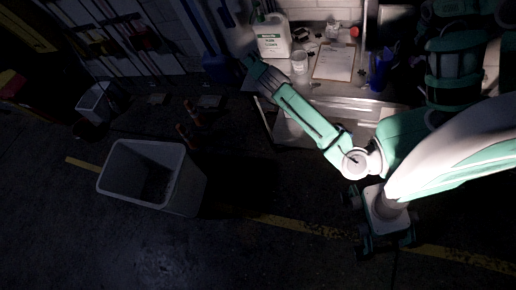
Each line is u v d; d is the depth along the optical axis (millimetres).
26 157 3464
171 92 2918
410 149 641
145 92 3102
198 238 2043
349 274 1596
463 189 1517
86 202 2603
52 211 2708
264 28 1309
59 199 2769
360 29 1439
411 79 1162
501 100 279
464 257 1417
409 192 676
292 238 1838
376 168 720
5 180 3336
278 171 2134
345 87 1264
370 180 1869
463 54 482
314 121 749
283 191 2038
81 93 3343
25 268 2406
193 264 1943
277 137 2059
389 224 1328
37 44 2288
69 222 2540
